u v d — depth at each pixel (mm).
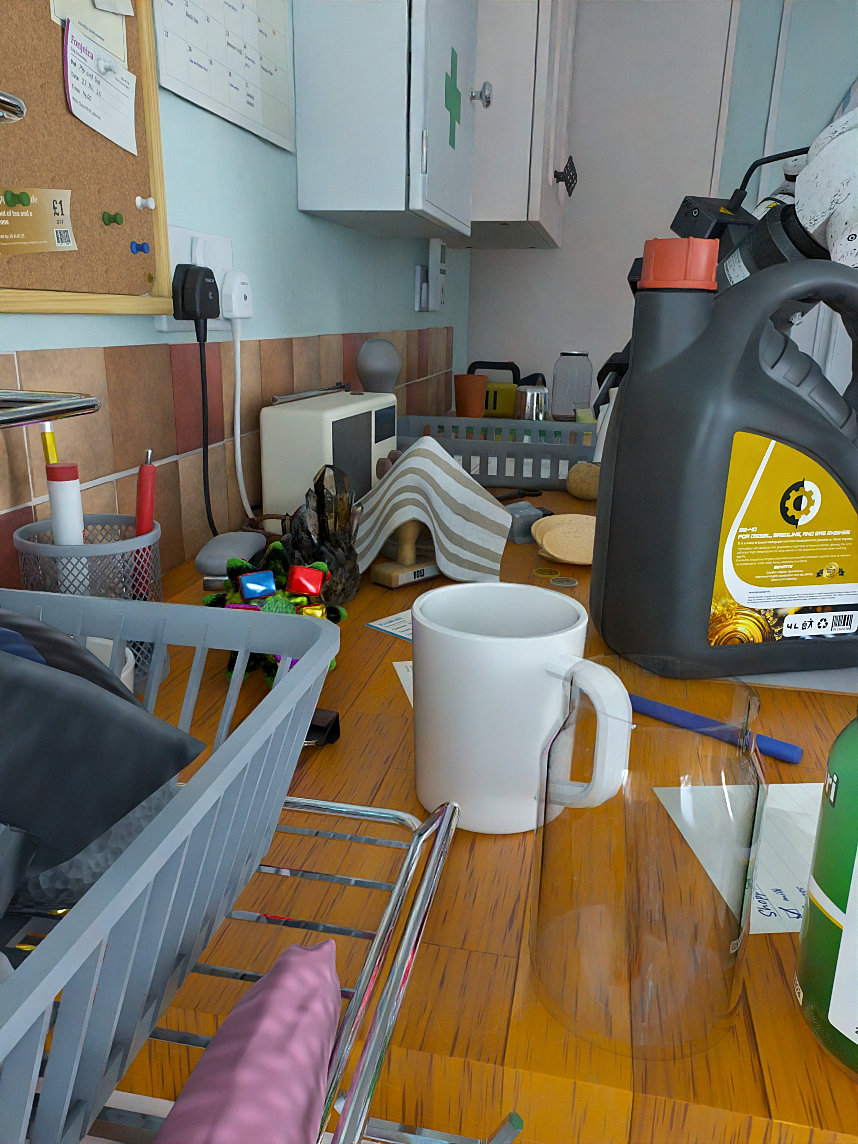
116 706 173
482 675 365
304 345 1051
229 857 229
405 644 613
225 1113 160
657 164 2088
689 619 532
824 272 539
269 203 935
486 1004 296
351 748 465
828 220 677
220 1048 175
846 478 527
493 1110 278
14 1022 125
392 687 542
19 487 556
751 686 556
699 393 503
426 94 968
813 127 2622
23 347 563
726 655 544
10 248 530
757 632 546
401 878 269
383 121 970
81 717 168
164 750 170
